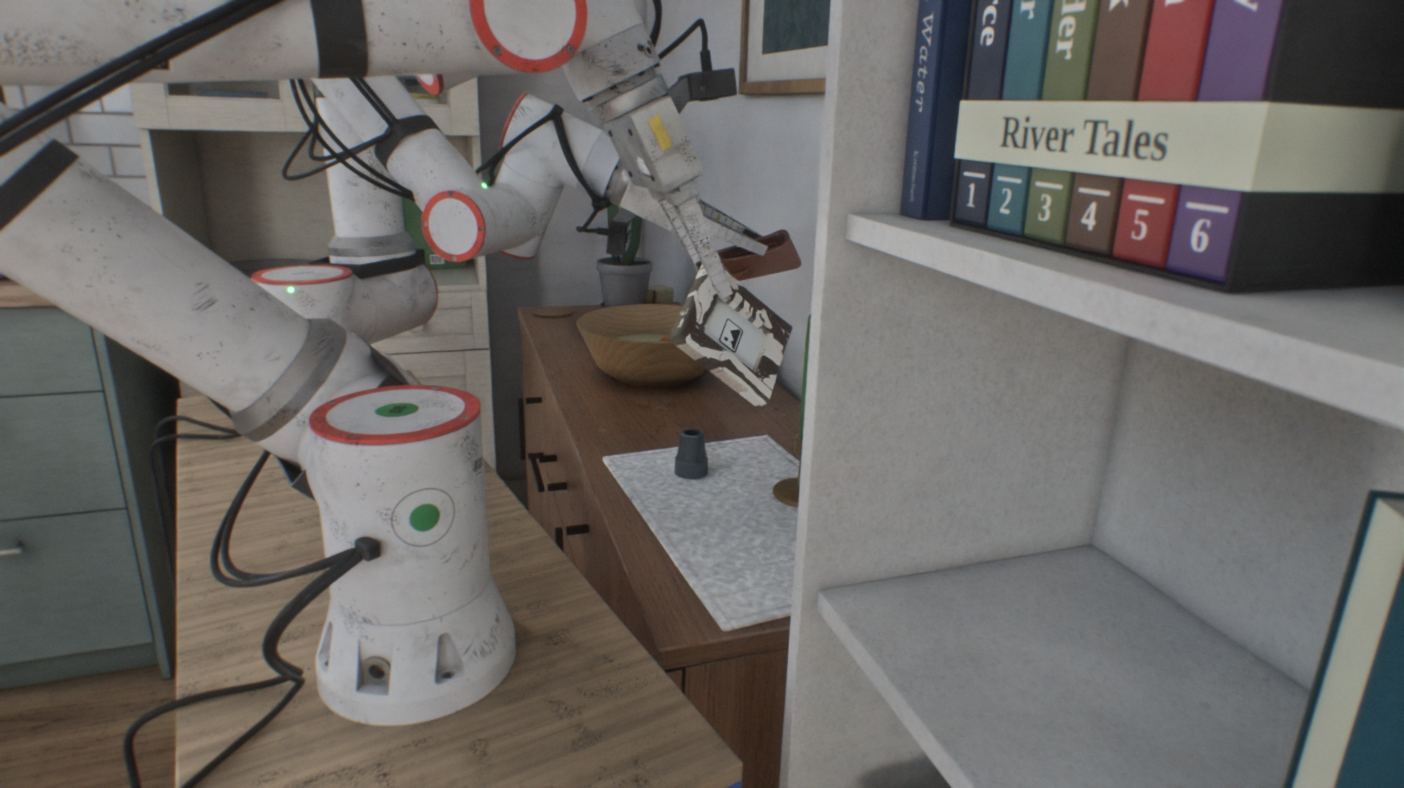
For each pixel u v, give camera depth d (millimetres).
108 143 2028
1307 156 342
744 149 1661
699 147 1944
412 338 2013
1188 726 532
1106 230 412
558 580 782
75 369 1632
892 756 760
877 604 656
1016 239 475
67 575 1736
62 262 542
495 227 938
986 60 490
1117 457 728
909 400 649
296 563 791
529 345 1836
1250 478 604
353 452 546
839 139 567
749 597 833
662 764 566
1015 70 467
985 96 493
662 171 681
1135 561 715
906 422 654
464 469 588
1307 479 563
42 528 1695
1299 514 570
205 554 800
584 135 994
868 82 561
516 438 2599
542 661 667
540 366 1580
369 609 581
